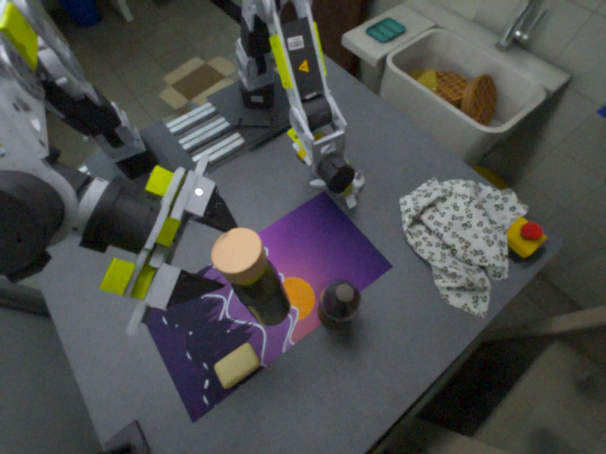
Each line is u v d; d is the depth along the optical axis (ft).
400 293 2.201
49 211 0.688
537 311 4.771
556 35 3.147
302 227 2.450
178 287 1.024
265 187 2.632
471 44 3.470
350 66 4.983
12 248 0.628
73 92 1.411
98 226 0.891
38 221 0.629
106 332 2.104
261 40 2.111
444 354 2.014
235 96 2.932
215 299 2.196
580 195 3.854
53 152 0.856
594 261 4.203
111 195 0.912
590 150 3.490
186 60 7.657
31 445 2.119
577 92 3.279
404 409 1.876
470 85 3.302
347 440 1.808
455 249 2.227
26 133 0.695
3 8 0.968
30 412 2.280
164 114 6.813
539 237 2.108
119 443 1.783
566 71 3.251
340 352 2.027
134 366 2.004
